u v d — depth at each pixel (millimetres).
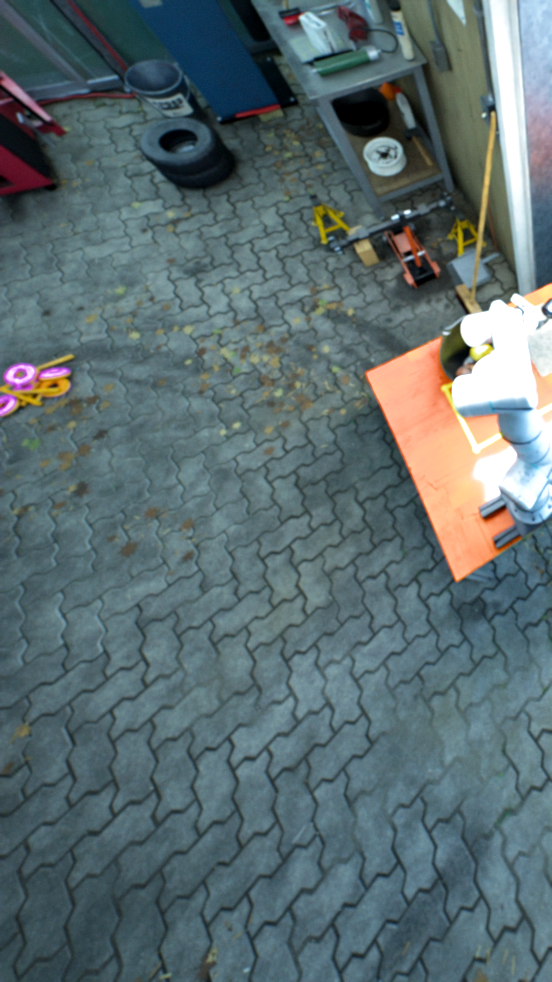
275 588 2427
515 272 3194
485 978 1945
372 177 3295
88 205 3409
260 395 2844
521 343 1501
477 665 2284
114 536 2545
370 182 3276
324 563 2472
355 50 2631
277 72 3945
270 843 2087
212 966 1983
